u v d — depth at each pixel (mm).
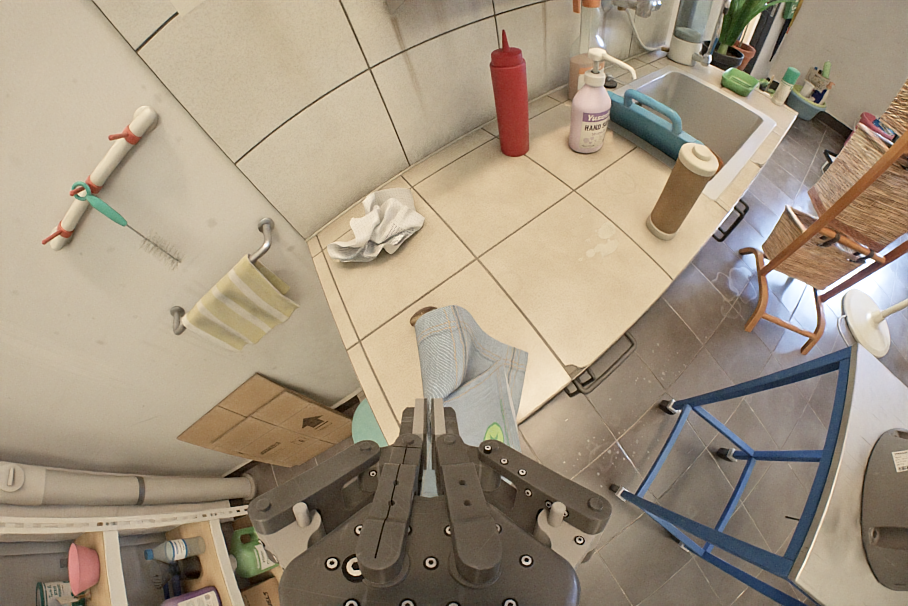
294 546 64
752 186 1006
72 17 96
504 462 96
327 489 84
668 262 290
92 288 297
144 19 145
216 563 585
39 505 304
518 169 430
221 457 989
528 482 84
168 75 203
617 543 685
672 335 926
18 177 139
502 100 356
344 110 367
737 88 351
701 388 797
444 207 438
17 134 116
